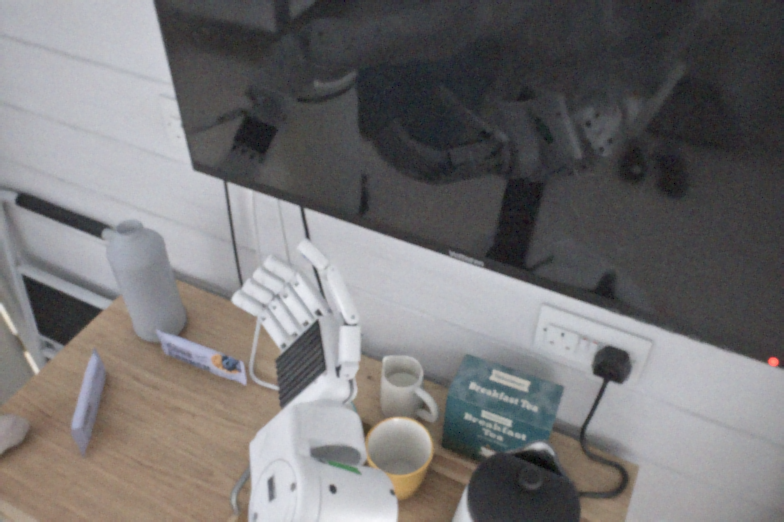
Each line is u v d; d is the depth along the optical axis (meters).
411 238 0.760
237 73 0.721
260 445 0.583
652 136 0.559
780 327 0.618
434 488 0.971
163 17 0.718
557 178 0.625
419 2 0.577
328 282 0.613
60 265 1.519
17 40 1.090
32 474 0.990
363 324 1.146
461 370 0.960
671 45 0.507
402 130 0.670
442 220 0.721
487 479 0.739
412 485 0.915
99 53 1.017
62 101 1.133
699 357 0.867
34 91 1.151
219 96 0.755
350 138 0.707
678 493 1.054
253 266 1.184
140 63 0.990
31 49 1.083
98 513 0.949
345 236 1.026
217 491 0.973
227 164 0.821
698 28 0.492
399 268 1.017
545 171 0.626
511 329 0.991
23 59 1.109
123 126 1.101
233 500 0.900
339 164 0.738
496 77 0.588
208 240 1.196
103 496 0.967
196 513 0.950
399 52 0.616
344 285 0.612
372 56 0.632
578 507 0.721
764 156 0.528
